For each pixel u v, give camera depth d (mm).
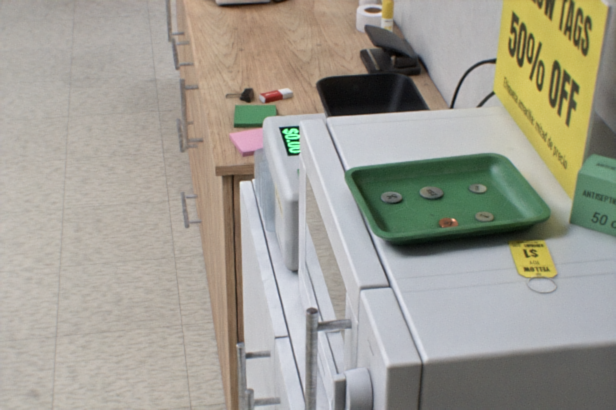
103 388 2445
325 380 1219
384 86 1542
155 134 3521
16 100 3728
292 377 1273
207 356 2546
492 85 1765
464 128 1239
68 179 3261
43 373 2487
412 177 1123
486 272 989
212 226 2247
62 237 2983
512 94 1258
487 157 1138
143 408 2389
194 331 2628
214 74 2131
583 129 1058
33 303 2719
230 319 2003
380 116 1264
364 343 965
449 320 926
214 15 2405
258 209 1614
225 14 2411
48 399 2411
